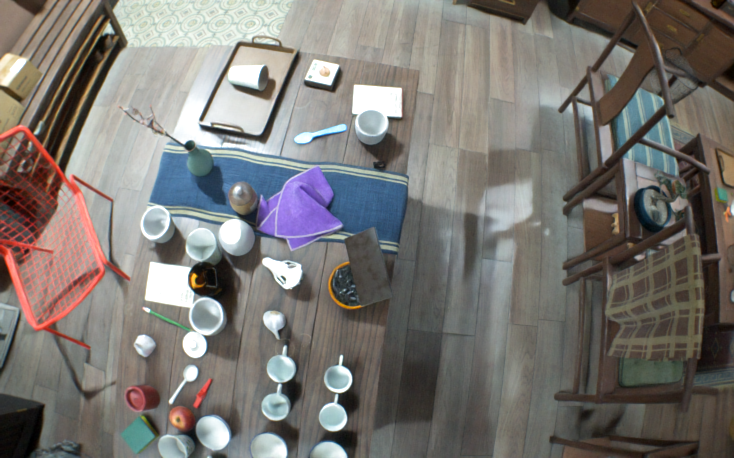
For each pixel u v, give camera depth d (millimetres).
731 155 1929
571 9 2464
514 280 1948
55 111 1551
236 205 1031
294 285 1033
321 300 1068
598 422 1791
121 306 1630
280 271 1021
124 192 1788
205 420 907
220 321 938
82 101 1766
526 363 1838
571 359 1872
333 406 990
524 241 2015
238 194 1021
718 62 2349
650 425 1814
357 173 1184
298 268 1045
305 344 1029
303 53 1286
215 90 1189
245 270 1060
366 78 1287
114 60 1997
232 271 1054
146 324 971
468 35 2369
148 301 991
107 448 1399
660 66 1270
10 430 1204
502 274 1948
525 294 1936
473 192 2051
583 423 1782
